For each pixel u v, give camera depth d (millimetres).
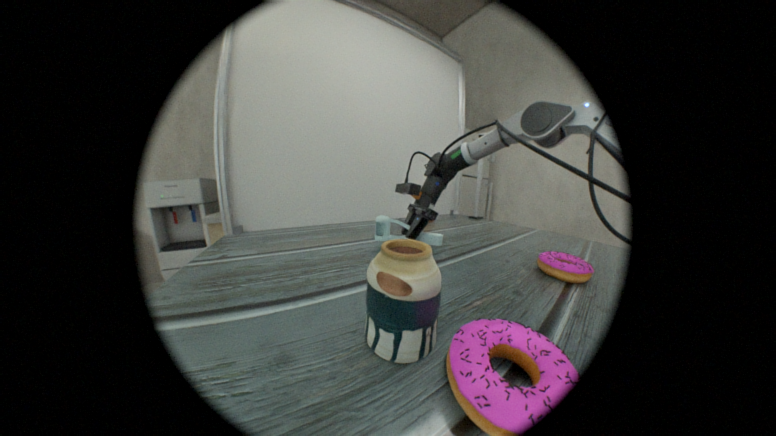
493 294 232
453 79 879
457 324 179
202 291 206
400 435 80
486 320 142
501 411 69
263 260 334
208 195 767
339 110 628
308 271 300
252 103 479
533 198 1150
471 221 821
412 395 107
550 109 197
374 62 646
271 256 357
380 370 128
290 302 211
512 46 1030
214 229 653
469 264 337
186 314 156
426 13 1290
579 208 880
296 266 317
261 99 490
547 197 1060
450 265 334
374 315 138
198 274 250
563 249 407
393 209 848
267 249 397
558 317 168
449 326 177
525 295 222
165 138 750
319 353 141
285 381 111
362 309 207
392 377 122
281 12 429
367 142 714
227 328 152
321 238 503
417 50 729
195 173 898
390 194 822
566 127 198
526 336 117
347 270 310
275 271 292
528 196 1182
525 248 426
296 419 85
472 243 475
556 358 90
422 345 135
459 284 264
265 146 533
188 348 116
